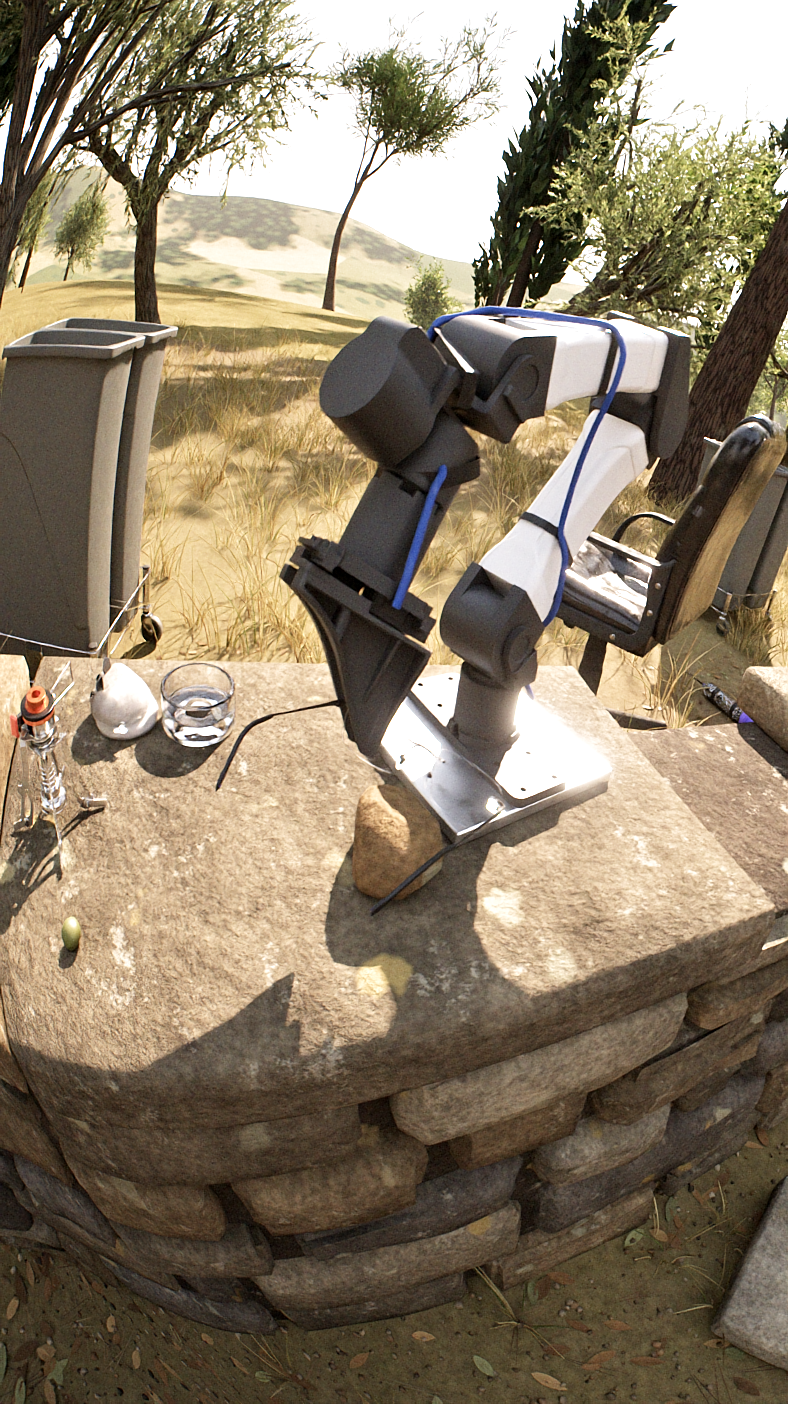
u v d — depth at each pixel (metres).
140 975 0.216
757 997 0.673
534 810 0.542
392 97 15.913
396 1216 0.411
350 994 0.310
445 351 0.377
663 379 0.590
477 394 0.382
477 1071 0.395
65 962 0.168
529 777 0.549
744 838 0.784
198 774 0.370
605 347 0.495
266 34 3.124
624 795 0.631
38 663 0.762
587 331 0.476
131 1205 0.143
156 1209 0.169
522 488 4.588
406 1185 0.372
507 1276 0.599
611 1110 0.583
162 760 0.354
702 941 0.503
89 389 0.701
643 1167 0.704
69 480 0.730
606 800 0.610
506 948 0.405
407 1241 0.424
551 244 11.510
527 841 0.511
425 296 39.625
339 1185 0.325
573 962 0.421
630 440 0.596
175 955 0.247
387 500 0.347
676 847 0.592
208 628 1.481
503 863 0.476
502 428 0.392
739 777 0.913
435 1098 0.366
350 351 0.300
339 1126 0.304
